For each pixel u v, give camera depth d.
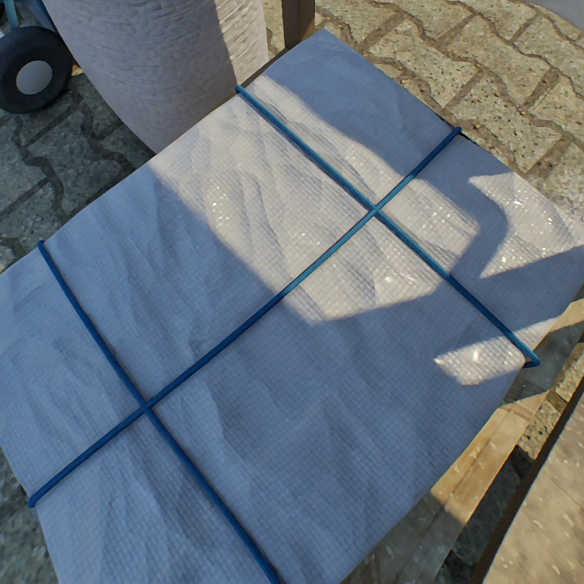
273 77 0.316
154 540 0.185
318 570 0.175
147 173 0.286
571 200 0.714
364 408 0.209
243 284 0.247
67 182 0.810
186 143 0.295
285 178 0.277
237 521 0.186
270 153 0.287
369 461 0.196
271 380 0.220
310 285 0.243
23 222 0.776
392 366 0.218
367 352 0.223
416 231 0.253
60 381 0.225
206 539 0.184
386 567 0.274
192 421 0.212
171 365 0.227
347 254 0.250
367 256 0.248
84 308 0.245
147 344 0.233
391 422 0.204
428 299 0.233
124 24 0.432
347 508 0.186
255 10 0.532
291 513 0.187
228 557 0.180
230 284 0.247
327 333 0.230
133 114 0.605
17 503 0.554
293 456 0.200
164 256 0.258
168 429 0.210
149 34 0.445
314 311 0.236
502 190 0.261
